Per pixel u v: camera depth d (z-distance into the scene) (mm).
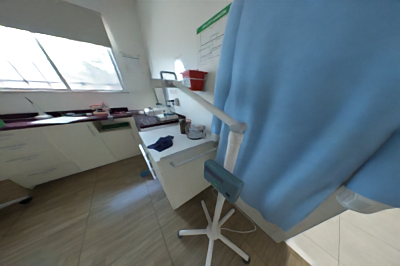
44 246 678
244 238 728
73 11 955
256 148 390
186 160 569
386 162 194
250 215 841
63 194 1019
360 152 211
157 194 1032
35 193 1026
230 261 628
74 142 1092
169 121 1015
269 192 416
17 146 886
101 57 1254
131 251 662
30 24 868
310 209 324
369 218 855
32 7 843
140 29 1277
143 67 1476
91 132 1139
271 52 254
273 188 394
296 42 217
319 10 182
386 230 781
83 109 1307
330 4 172
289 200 356
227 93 414
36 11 859
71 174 1250
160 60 1146
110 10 1097
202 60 663
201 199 989
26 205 918
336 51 183
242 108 372
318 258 644
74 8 951
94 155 1253
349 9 162
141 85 1558
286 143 295
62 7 916
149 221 816
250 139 383
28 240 704
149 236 731
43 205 920
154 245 689
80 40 1044
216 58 578
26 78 1016
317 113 232
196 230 716
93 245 685
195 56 707
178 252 660
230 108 426
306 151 277
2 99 963
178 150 588
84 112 1302
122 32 1214
